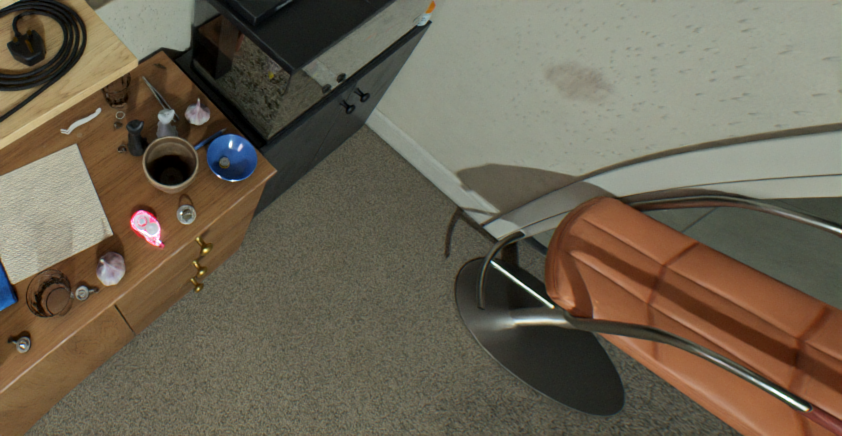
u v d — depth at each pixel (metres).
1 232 0.944
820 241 1.781
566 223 1.219
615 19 1.089
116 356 1.487
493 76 1.388
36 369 0.873
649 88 1.124
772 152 1.083
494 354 1.490
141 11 1.083
